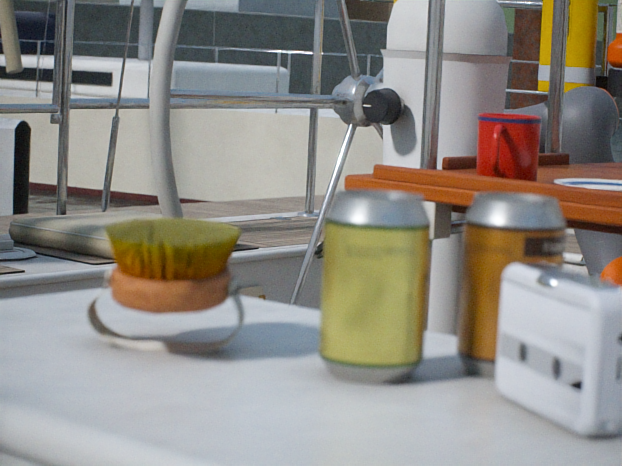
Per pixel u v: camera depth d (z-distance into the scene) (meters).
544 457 0.798
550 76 2.462
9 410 0.852
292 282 3.542
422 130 2.215
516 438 0.836
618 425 0.838
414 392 0.940
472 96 2.319
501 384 0.928
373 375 0.952
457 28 2.302
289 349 1.055
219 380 0.947
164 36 2.201
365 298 0.943
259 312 1.194
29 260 3.122
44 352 1.001
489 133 1.950
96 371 0.953
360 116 2.486
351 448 0.800
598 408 0.831
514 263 0.968
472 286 0.984
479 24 2.312
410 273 0.947
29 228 3.300
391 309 0.944
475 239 0.980
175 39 2.209
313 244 2.490
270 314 1.188
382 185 2.001
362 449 0.799
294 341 1.084
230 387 0.929
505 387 0.923
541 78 4.020
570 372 0.848
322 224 2.494
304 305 3.584
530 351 0.893
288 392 0.924
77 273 3.027
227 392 0.915
